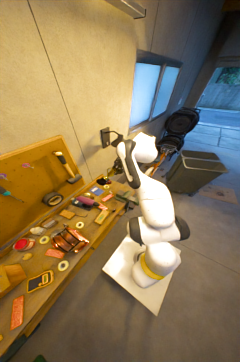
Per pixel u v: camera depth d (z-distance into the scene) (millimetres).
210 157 1732
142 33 695
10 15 310
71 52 462
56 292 1003
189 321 998
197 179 1571
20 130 464
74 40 450
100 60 575
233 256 1359
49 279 629
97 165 1094
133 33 645
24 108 437
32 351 885
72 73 505
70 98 556
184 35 1109
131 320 999
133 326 976
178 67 1423
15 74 373
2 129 419
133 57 739
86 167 967
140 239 379
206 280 1198
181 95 2240
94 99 670
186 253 1378
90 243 787
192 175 1521
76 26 432
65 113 576
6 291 586
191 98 2804
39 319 892
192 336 940
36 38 369
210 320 1002
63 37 419
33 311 560
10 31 323
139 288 686
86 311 1036
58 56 436
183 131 2245
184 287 1157
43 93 460
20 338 805
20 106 425
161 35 843
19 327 525
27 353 878
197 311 1040
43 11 351
